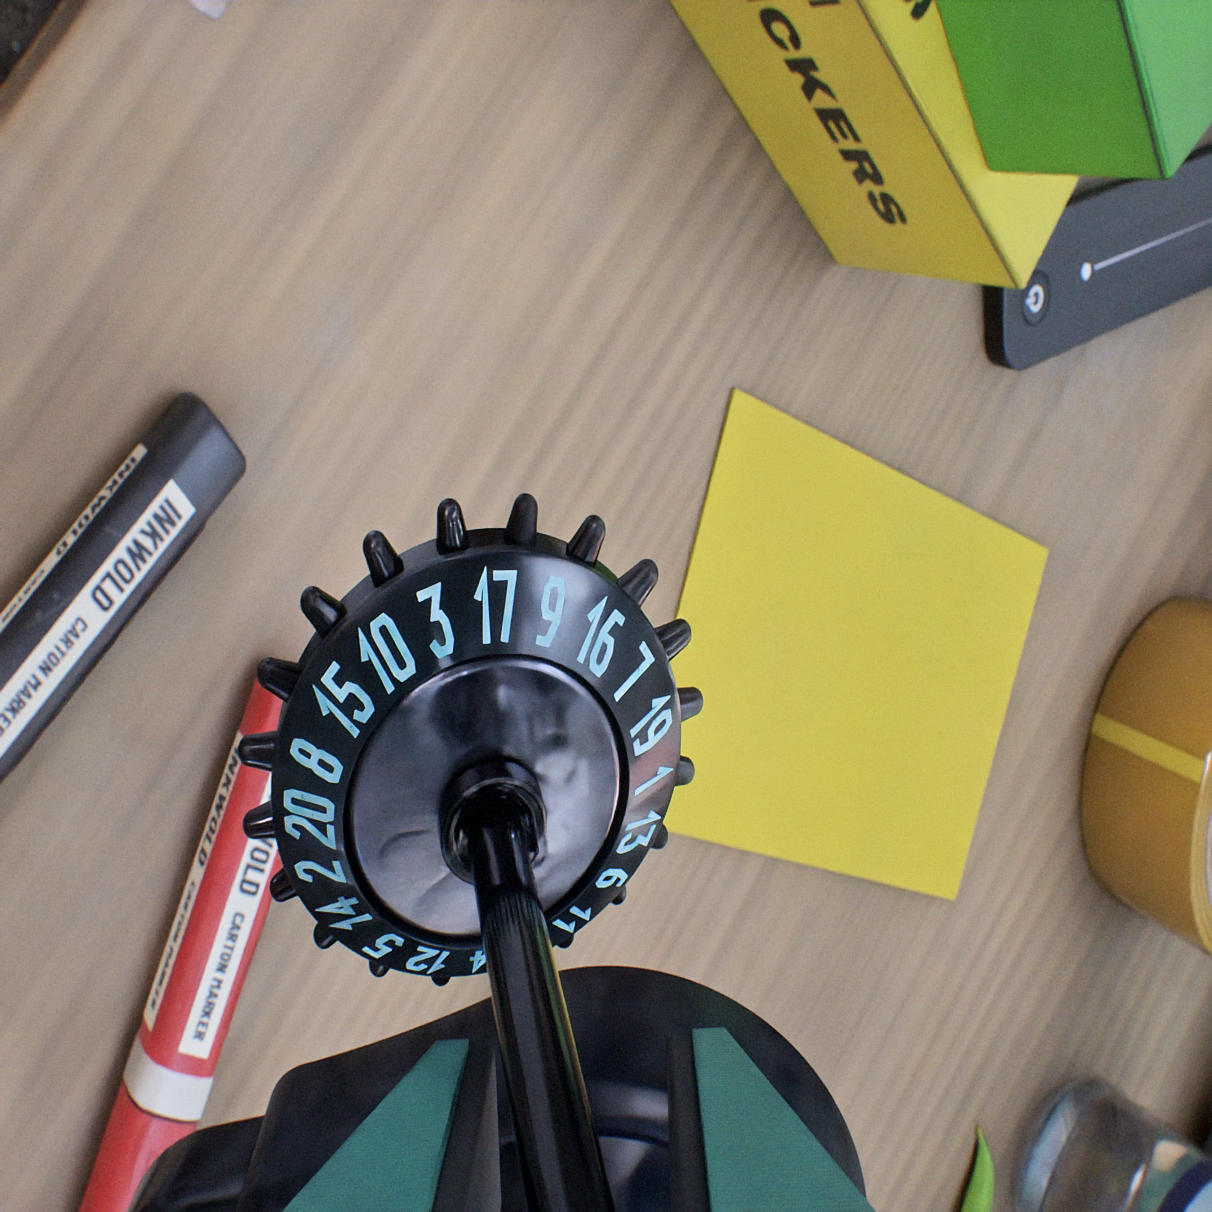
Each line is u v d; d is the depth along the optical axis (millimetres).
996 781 464
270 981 328
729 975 412
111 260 278
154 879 307
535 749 105
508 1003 91
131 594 275
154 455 276
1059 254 419
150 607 295
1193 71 268
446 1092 91
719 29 330
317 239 300
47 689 269
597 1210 80
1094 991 520
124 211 277
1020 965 491
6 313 269
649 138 342
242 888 300
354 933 111
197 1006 300
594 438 349
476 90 314
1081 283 428
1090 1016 521
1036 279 416
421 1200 78
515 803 104
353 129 300
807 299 379
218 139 285
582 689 104
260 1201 124
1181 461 487
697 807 390
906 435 410
